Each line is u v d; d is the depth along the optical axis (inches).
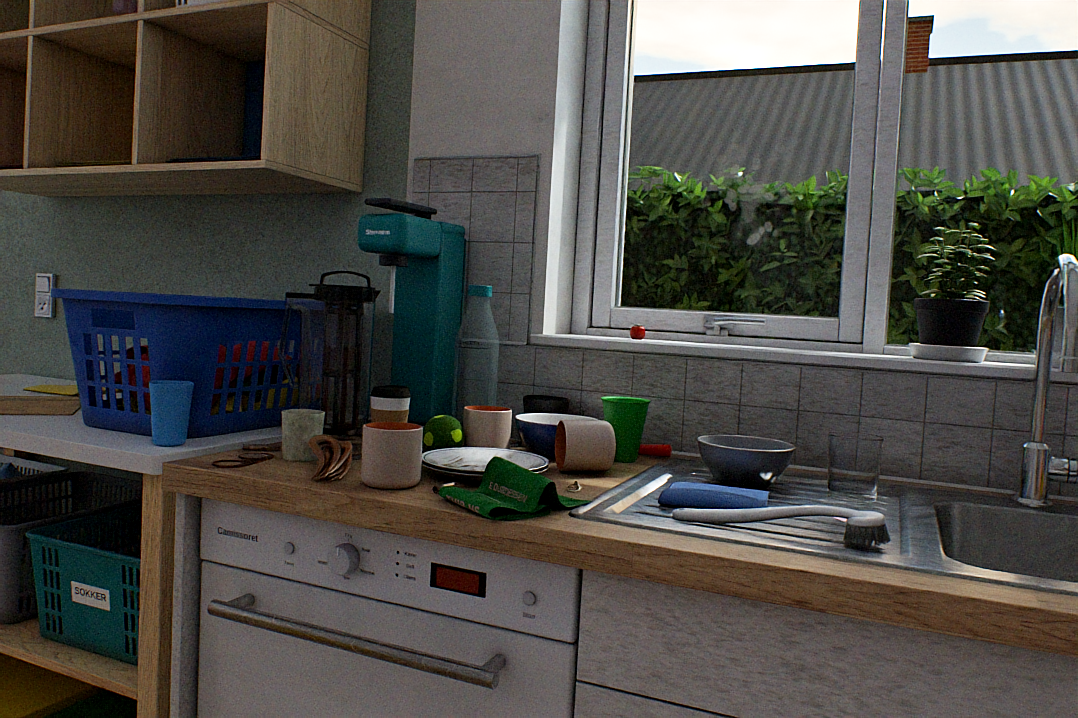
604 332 67.18
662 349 59.08
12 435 52.79
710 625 35.35
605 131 67.49
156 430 50.45
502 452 50.87
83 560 53.98
